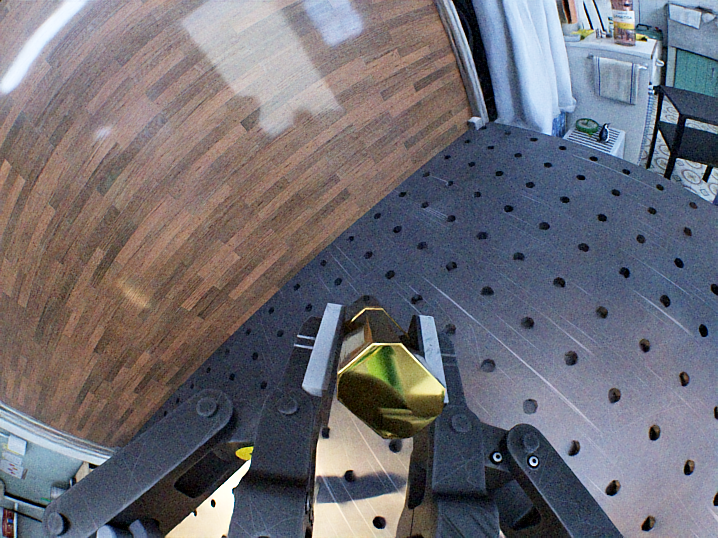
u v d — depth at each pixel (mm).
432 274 277
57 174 148
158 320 302
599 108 798
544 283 209
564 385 155
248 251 331
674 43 541
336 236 391
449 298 251
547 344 180
